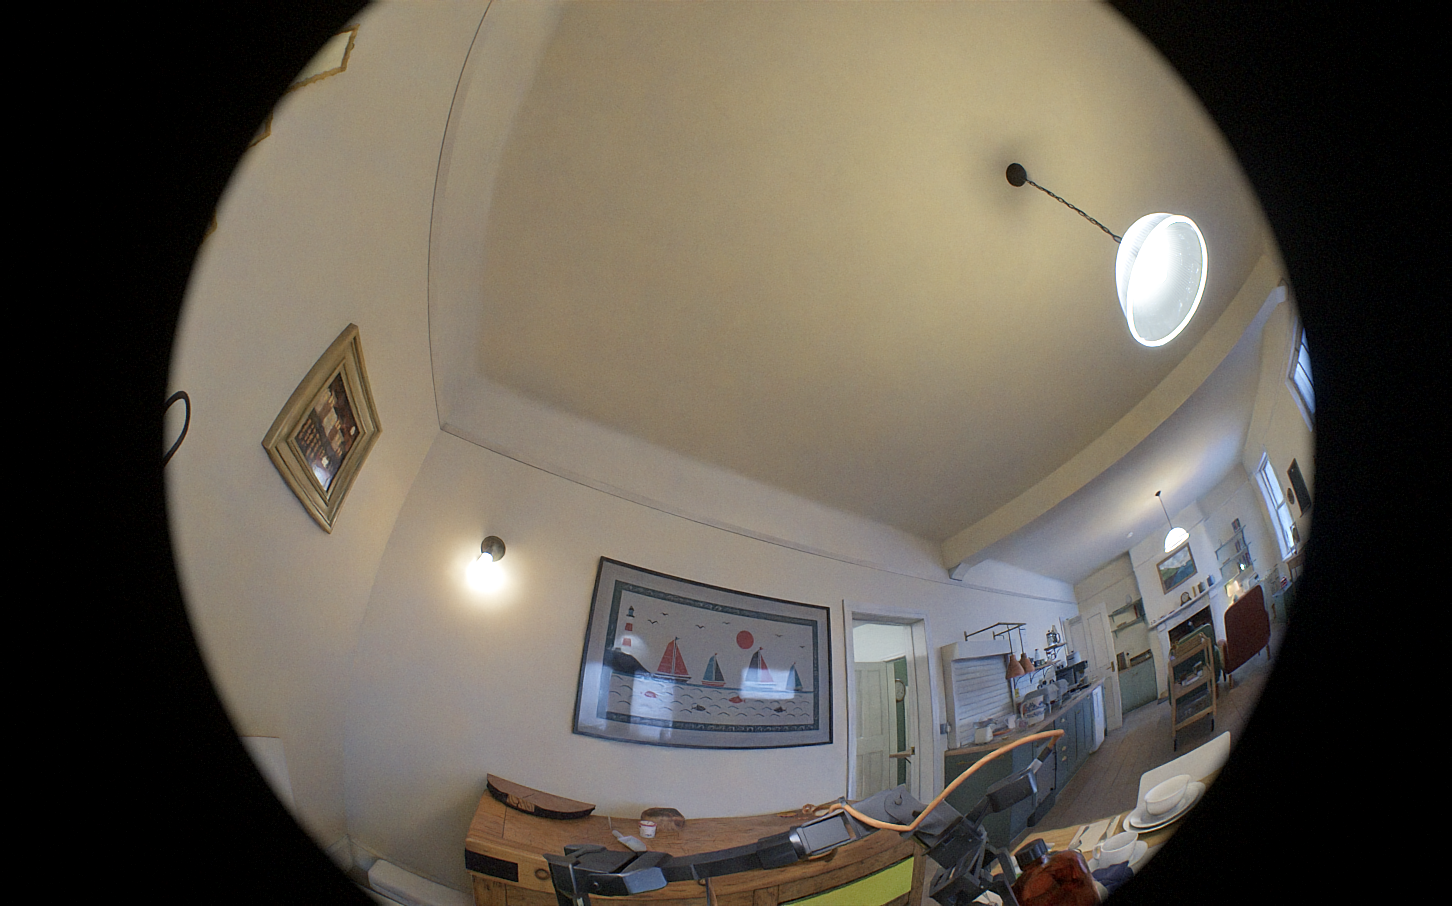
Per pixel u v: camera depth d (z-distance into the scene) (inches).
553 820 31.38
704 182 45.15
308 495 21.71
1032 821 46.94
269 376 13.30
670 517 81.51
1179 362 52.54
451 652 44.61
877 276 55.16
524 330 64.39
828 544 99.72
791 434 84.91
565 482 73.32
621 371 72.59
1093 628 135.70
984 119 31.63
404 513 51.23
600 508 74.40
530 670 50.64
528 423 75.50
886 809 9.06
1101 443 77.78
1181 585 104.60
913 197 44.05
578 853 8.63
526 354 68.89
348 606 32.48
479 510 60.52
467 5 9.57
